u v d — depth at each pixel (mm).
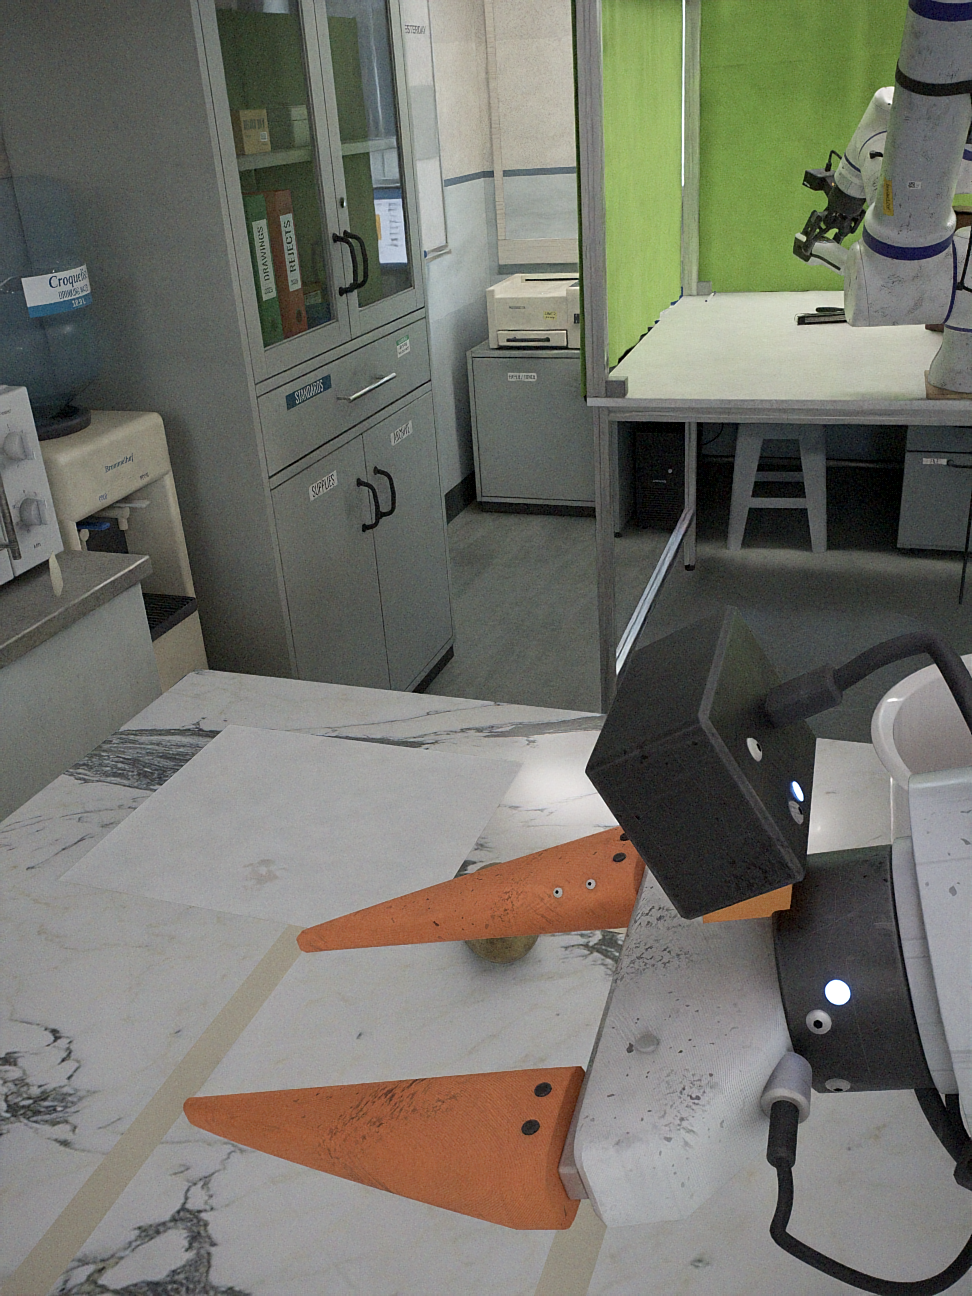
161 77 2005
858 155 2336
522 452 4358
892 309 2176
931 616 3413
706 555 3969
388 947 995
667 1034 284
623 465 4116
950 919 255
